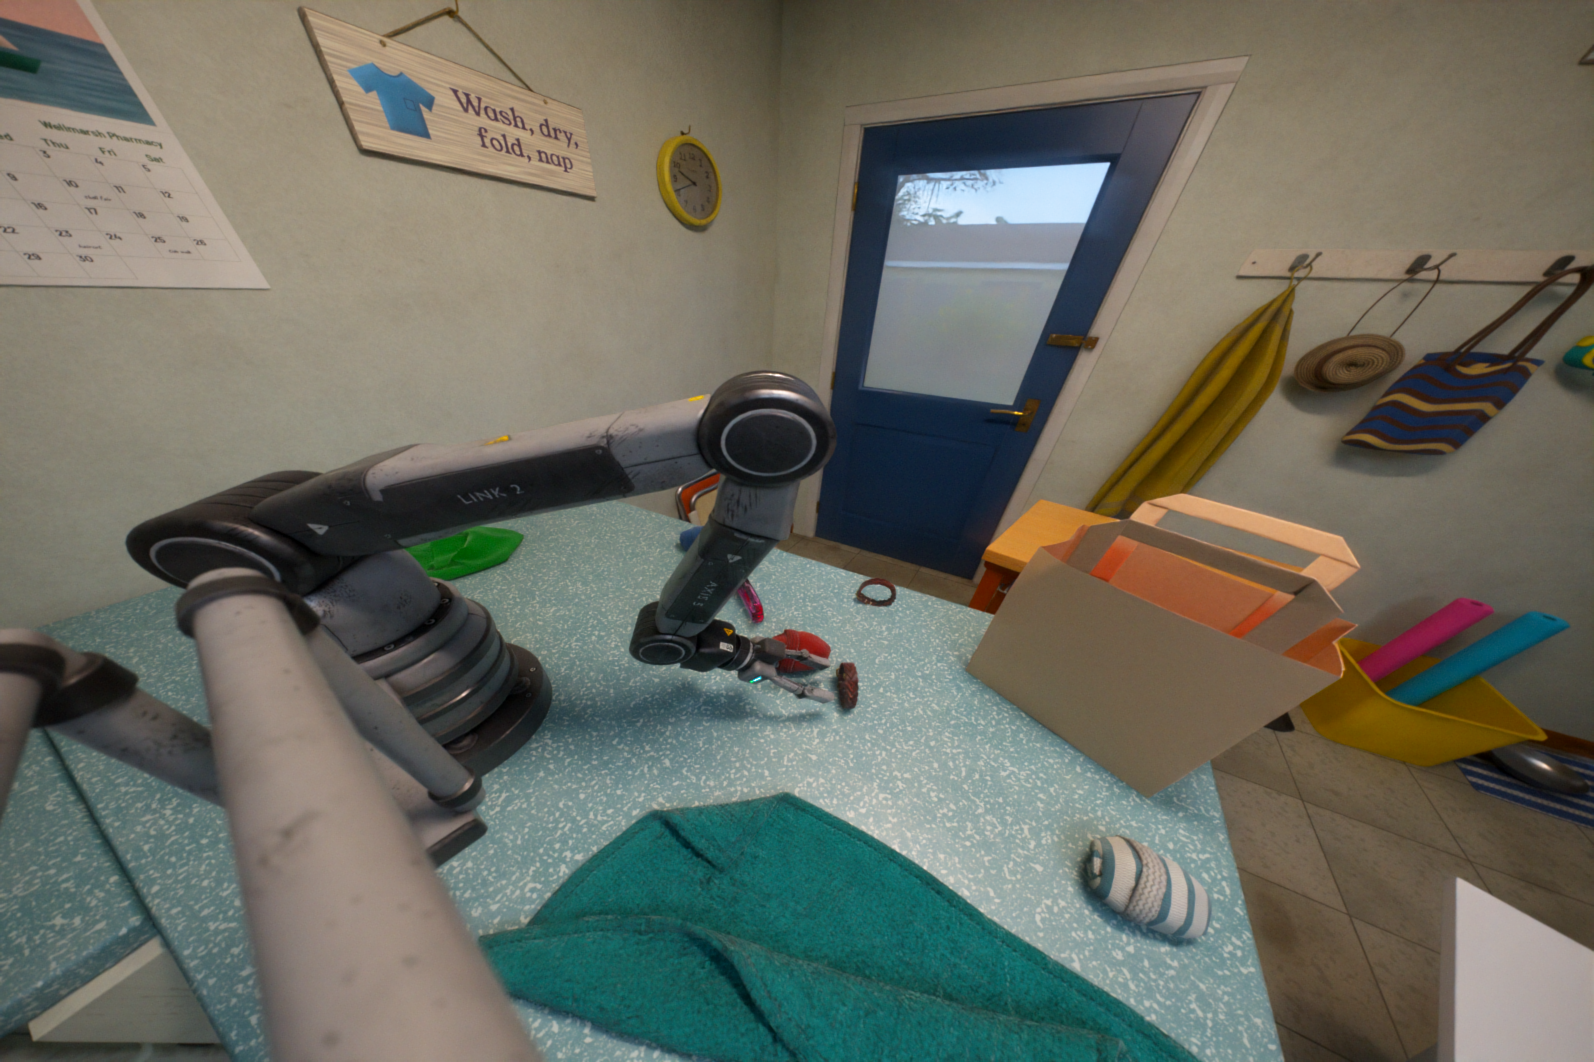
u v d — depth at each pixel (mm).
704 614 385
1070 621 449
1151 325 1278
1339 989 880
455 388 944
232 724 88
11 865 373
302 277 705
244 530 276
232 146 607
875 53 1225
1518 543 1185
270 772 76
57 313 549
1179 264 1184
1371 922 978
